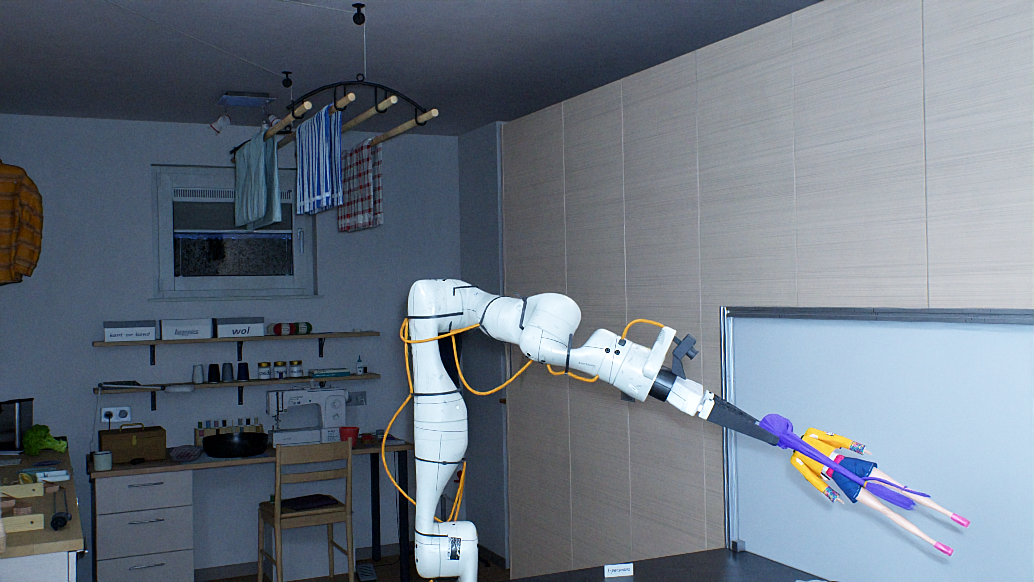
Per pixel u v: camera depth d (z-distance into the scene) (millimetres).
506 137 4487
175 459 5088
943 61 2315
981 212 2228
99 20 3579
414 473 6243
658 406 3411
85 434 5476
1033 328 2040
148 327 5441
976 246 2242
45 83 4602
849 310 2458
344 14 3558
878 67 2493
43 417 5393
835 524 2559
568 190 3967
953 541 2229
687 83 3226
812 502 2634
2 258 4397
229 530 5782
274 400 5558
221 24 3659
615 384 1500
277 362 5780
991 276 2208
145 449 5189
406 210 6242
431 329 1733
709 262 3136
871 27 2512
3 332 5320
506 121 5868
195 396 5713
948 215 2309
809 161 2721
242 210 4130
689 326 3239
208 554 5733
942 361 2246
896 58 2441
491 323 1604
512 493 4494
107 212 5535
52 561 2868
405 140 6245
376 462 6049
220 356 5772
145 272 5611
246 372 5696
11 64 4222
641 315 3498
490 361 5973
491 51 4148
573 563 3983
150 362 5611
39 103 5066
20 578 2834
